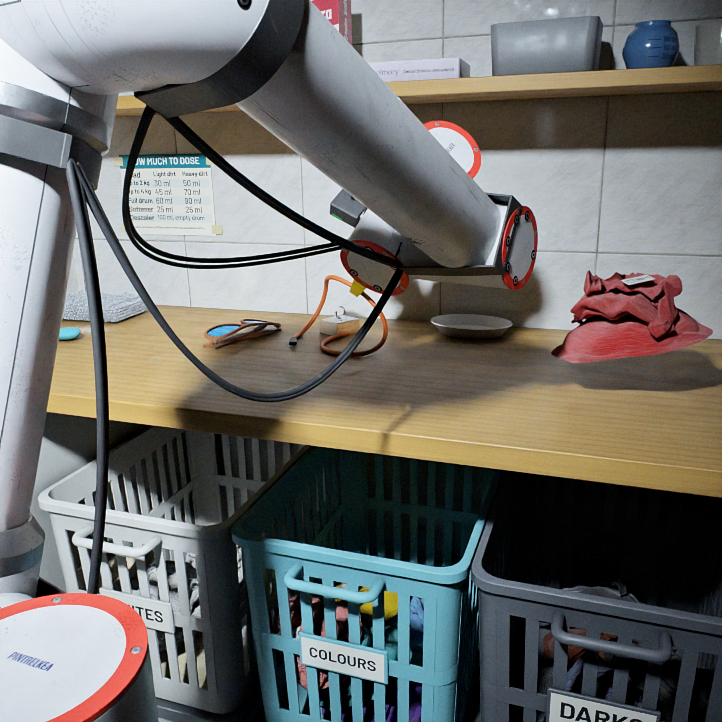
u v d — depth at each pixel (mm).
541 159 1097
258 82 396
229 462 1404
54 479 1078
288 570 876
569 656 1098
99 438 431
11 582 436
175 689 1052
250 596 948
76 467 1122
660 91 965
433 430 757
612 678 882
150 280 1403
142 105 1089
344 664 915
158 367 998
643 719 793
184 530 934
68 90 415
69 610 400
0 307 416
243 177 524
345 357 626
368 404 837
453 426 766
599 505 1173
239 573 1259
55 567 1095
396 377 933
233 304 1355
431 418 790
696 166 1029
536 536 1223
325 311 1294
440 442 737
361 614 1071
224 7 360
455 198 564
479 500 1283
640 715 793
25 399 437
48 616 395
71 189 418
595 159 1071
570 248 1119
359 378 932
